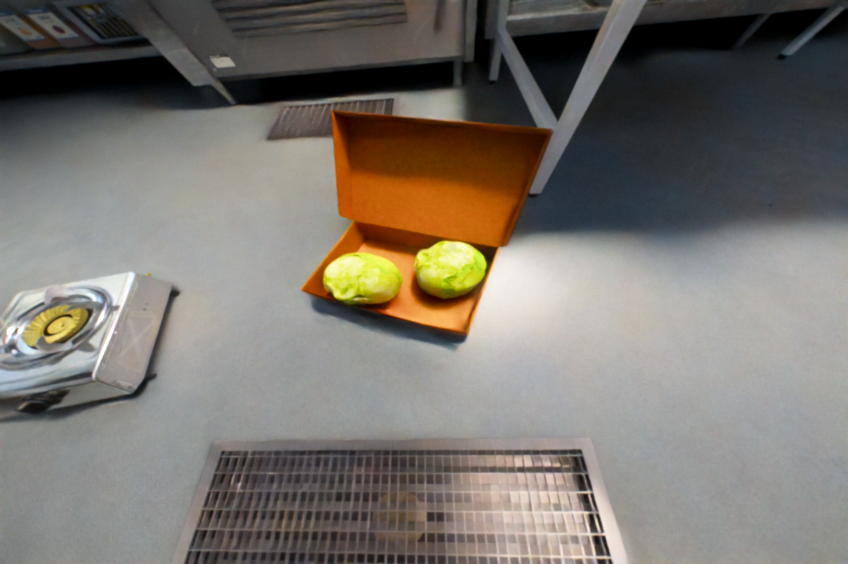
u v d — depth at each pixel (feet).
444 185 1.639
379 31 3.018
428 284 1.650
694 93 3.218
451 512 1.444
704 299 1.805
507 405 1.544
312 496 1.524
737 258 1.957
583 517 1.279
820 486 1.264
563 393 1.557
